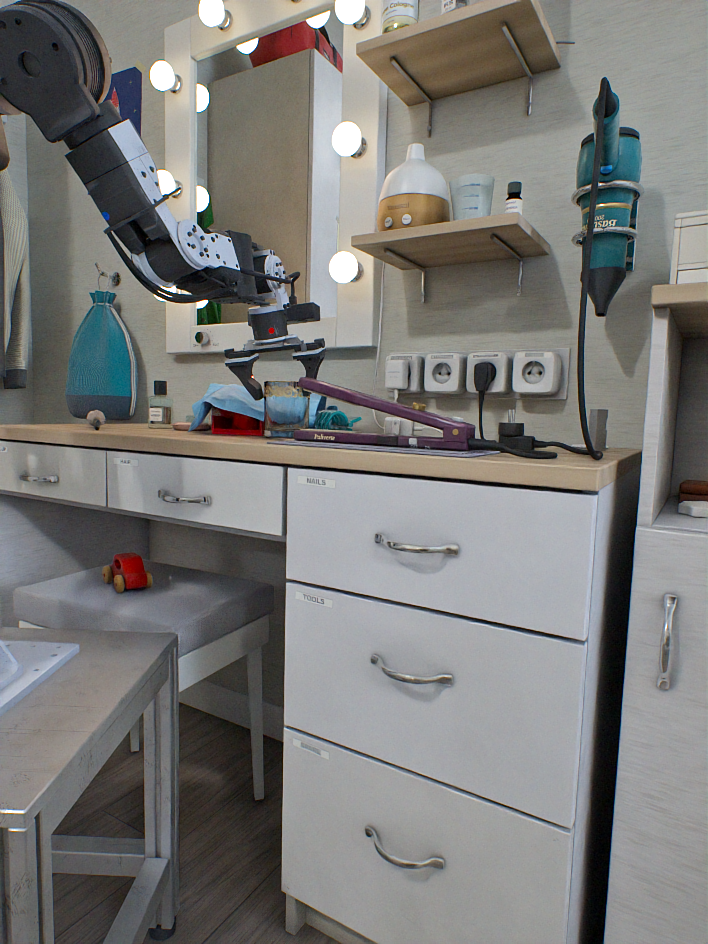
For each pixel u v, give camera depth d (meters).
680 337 0.908
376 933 0.826
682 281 0.797
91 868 0.908
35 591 1.117
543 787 0.688
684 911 0.713
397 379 1.158
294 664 0.865
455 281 1.167
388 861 0.767
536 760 0.690
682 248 0.794
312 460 0.817
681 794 0.705
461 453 0.729
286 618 0.866
